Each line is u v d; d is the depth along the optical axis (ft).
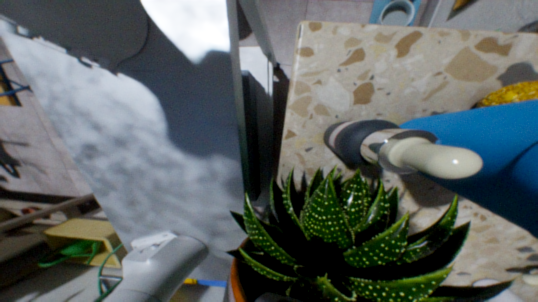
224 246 1.400
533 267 0.578
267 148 2.535
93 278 3.077
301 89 0.384
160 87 0.874
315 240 0.253
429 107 0.382
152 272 1.071
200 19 0.735
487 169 0.169
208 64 0.810
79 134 1.032
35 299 2.673
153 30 0.766
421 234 0.283
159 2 0.719
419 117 0.392
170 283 1.077
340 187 0.397
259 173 2.728
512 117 0.180
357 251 0.226
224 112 0.907
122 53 0.786
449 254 0.291
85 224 3.187
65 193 4.209
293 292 0.249
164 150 1.038
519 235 0.522
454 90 0.363
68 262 3.354
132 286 0.976
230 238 1.351
